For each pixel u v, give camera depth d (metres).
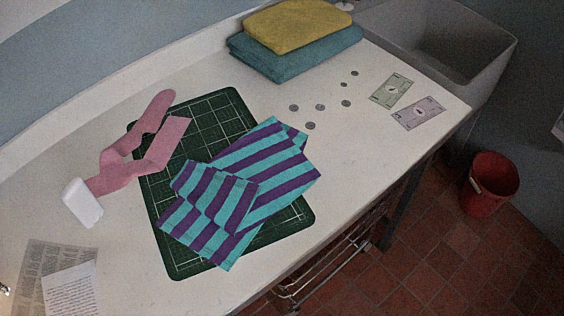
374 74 0.962
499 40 1.238
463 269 1.482
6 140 0.713
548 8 0.990
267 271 0.628
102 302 0.576
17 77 0.647
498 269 1.465
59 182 0.745
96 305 0.570
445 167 1.842
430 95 0.913
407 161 0.776
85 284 0.594
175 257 0.639
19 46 0.605
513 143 1.503
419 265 1.510
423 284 1.452
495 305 1.357
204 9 0.923
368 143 0.808
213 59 1.009
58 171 0.765
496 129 1.555
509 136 1.505
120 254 0.641
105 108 0.882
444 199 1.720
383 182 0.743
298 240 0.665
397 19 1.373
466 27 1.340
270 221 0.687
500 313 1.329
